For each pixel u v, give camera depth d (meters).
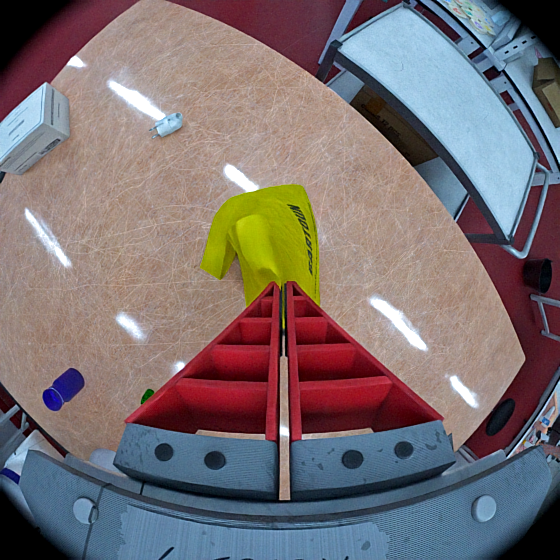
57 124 0.337
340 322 0.537
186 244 0.475
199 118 0.437
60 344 0.462
